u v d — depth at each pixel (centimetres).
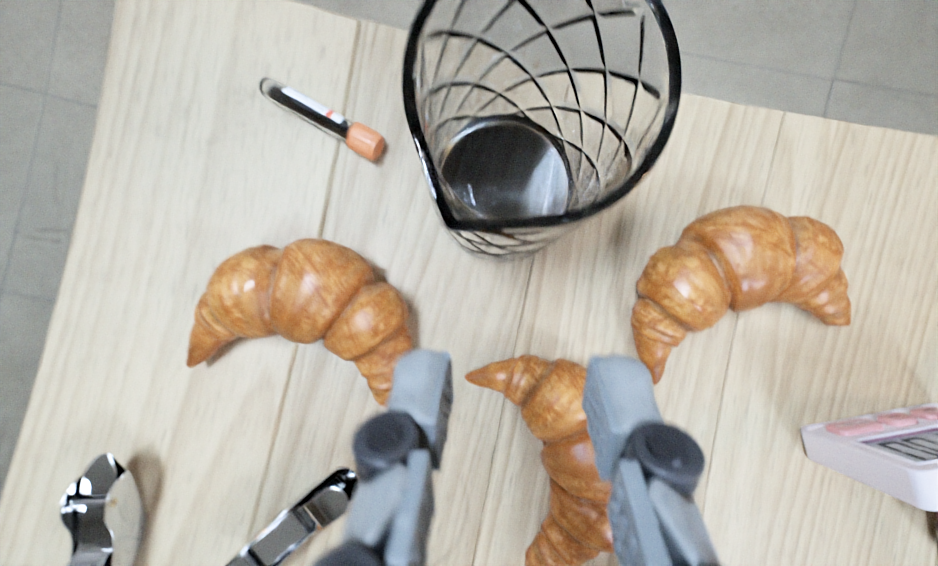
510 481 30.5
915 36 121.5
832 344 31.4
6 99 112.6
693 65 119.4
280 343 29.9
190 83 29.9
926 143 31.8
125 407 29.5
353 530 8.0
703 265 26.4
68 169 113.0
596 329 30.8
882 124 121.1
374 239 30.2
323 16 30.2
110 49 29.7
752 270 26.0
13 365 112.1
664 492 8.1
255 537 27.0
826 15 120.7
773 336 31.3
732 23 119.8
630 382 10.0
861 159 31.6
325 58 30.2
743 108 31.3
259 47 30.1
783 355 31.3
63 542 29.4
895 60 121.3
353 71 30.3
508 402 30.5
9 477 29.3
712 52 119.6
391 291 26.9
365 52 30.3
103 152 29.6
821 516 31.3
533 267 30.7
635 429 9.1
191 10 29.9
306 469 29.9
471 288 30.5
